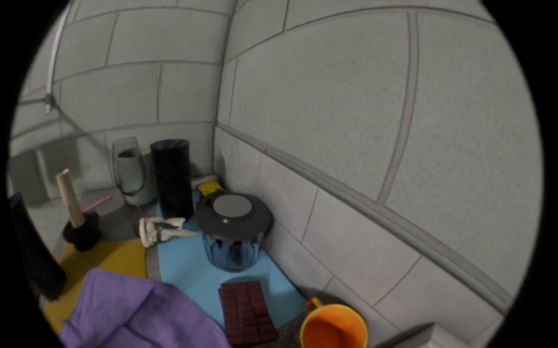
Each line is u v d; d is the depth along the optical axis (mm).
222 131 508
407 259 112
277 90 262
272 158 288
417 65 87
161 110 447
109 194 378
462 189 72
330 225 196
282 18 214
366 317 144
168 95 440
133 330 104
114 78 285
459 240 71
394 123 122
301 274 255
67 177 142
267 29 257
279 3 210
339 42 147
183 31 353
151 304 164
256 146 344
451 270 72
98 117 298
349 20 124
